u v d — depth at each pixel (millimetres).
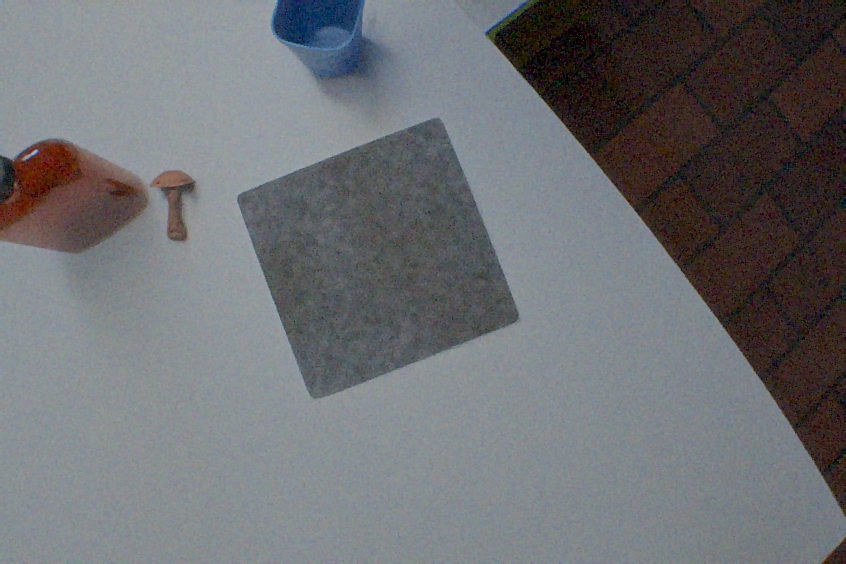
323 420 629
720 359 631
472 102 640
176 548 624
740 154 1345
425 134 635
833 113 1349
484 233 631
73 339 632
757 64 1353
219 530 625
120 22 645
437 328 628
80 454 628
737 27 1356
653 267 634
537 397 630
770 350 1330
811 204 1341
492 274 630
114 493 627
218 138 640
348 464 628
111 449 628
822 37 1356
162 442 629
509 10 877
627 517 625
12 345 632
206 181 638
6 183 430
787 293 1334
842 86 1352
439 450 628
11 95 643
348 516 626
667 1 1358
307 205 633
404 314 629
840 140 1347
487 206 636
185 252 635
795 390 1326
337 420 629
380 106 640
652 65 1353
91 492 627
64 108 641
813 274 1335
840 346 1329
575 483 627
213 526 625
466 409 629
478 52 642
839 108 1350
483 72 641
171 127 640
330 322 629
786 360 1329
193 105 641
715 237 1339
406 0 644
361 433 629
